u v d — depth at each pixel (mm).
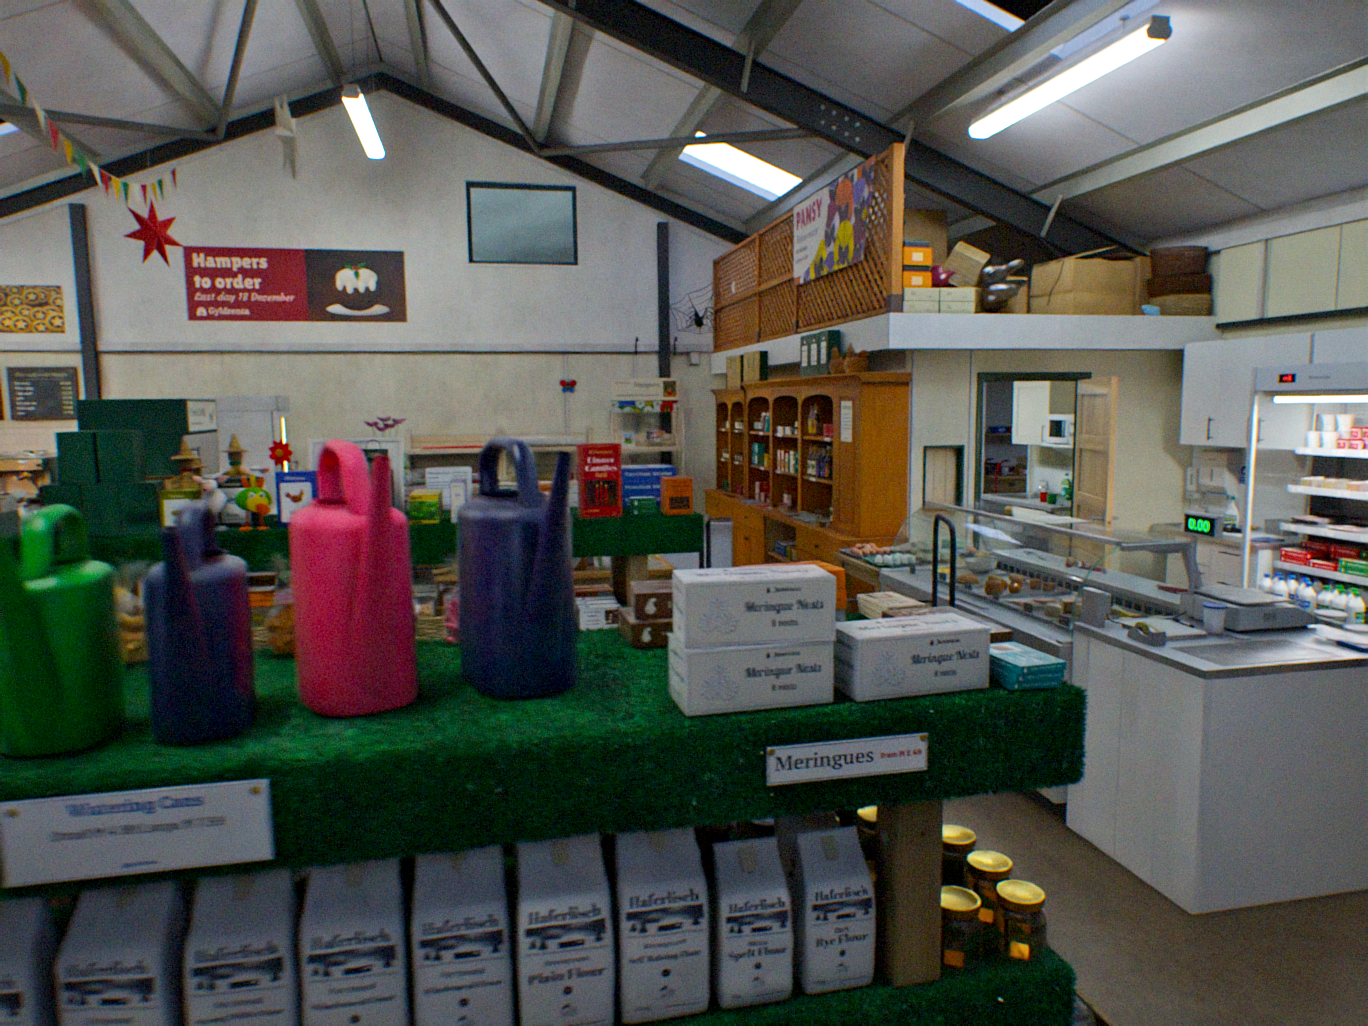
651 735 1160
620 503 3334
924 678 1265
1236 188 6425
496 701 1273
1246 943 3174
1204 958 3091
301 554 1208
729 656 1194
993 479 11671
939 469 7008
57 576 1078
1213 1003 2860
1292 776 3381
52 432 10022
